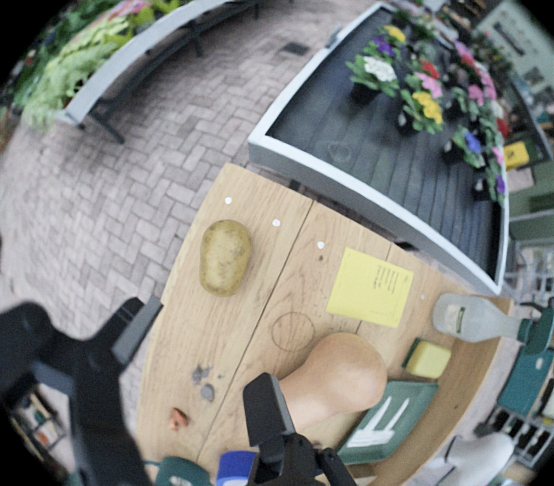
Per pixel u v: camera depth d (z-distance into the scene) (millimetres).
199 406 245
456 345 316
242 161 1168
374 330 298
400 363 303
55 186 882
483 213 572
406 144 522
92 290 938
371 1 1843
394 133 518
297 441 52
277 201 289
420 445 224
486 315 205
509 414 1166
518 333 139
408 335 308
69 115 371
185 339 254
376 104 520
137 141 1059
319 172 395
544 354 1027
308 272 288
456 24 1351
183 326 255
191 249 265
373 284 301
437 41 720
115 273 988
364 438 272
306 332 281
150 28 423
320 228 295
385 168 499
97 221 979
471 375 237
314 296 287
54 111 290
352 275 297
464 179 563
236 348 265
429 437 222
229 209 277
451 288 331
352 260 298
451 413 221
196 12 562
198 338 257
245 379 262
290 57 1295
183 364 249
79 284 914
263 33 1288
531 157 1452
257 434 60
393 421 285
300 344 279
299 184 899
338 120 489
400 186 502
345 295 293
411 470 185
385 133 512
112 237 999
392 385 294
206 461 228
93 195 977
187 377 248
